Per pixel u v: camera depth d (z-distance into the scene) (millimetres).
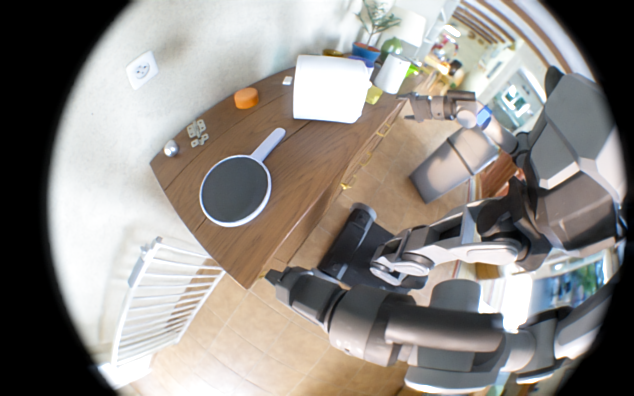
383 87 576
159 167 261
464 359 70
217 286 857
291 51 467
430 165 1280
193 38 152
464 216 386
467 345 64
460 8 1078
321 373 770
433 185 1330
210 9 113
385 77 535
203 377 487
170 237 474
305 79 274
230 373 597
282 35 367
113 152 125
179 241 542
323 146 388
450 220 453
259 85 442
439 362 78
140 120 171
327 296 165
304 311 158
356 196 1360
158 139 259
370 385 768
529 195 188
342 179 658
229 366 625
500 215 254
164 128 260
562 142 74
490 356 78
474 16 1040
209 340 670
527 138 262
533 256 198
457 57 3142
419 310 102
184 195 263
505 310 1268
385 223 1329
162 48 101
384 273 830
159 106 205
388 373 834
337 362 831
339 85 292
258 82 448
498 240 253
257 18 240
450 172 1127
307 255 1099
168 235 459
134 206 253
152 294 405
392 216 1370
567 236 82
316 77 275
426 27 579
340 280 925
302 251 1101
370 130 453
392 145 1718
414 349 101
